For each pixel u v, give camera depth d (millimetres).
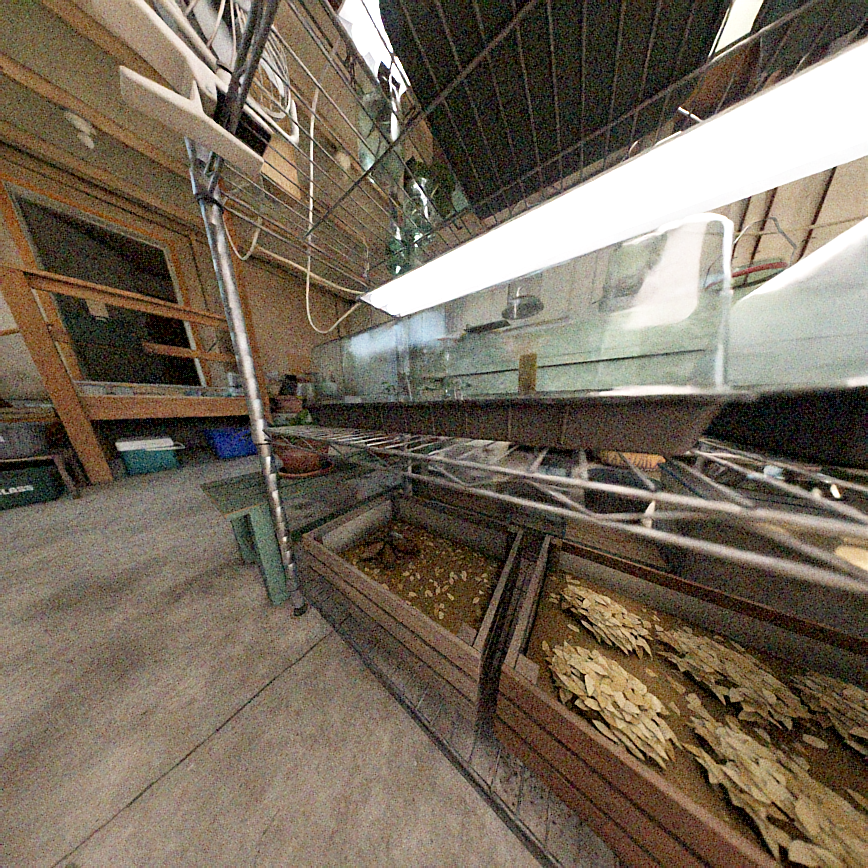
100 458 1453
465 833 252
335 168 1797
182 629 488
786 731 217
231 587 601
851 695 225
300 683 390
